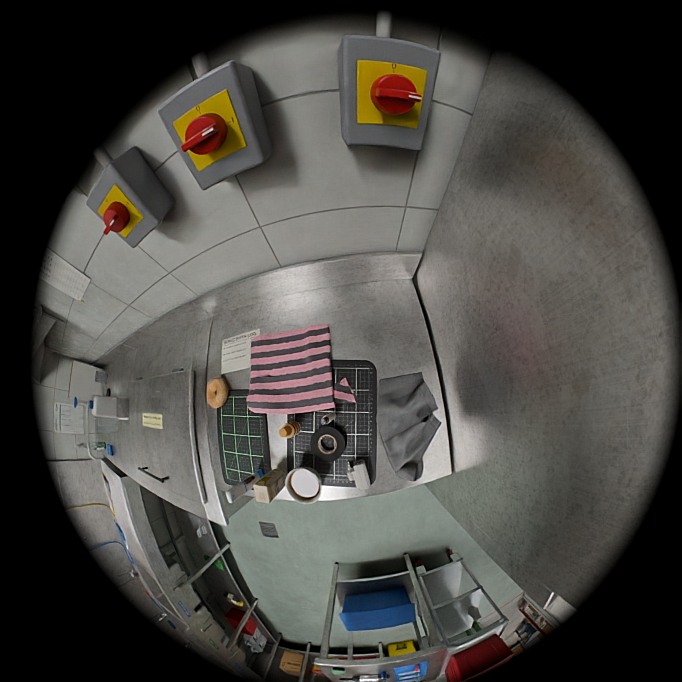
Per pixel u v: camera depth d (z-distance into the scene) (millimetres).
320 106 82
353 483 335
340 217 275
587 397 65
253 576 743
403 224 304
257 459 344
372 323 436
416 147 115
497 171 101
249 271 352
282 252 329
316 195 221
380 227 310
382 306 449
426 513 1021
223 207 182
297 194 211
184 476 291
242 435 358
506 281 163
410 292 461
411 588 615
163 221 134
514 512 131
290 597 686
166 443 313
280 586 736
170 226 152
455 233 238
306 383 385
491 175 113
